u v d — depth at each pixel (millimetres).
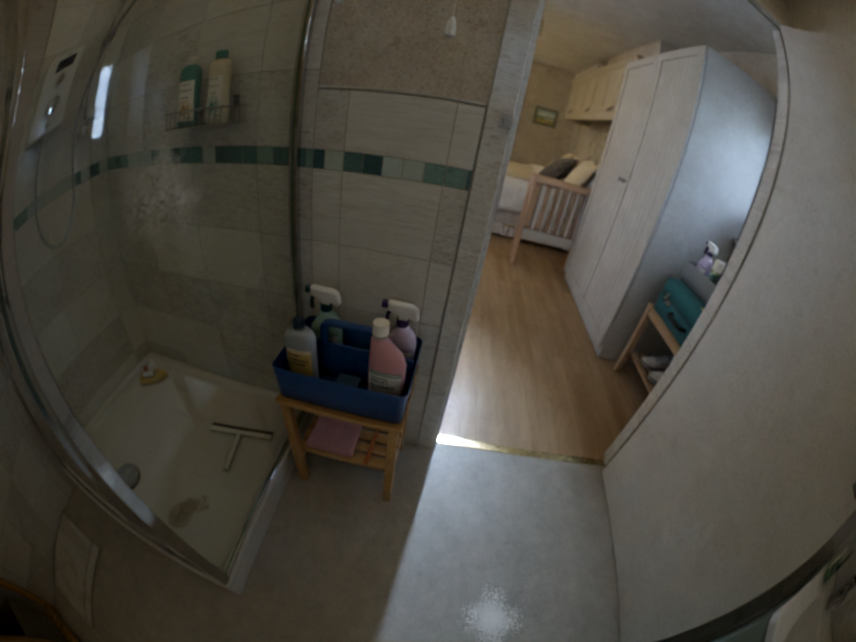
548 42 3034
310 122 689
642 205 1701
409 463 1263
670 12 1172
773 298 614
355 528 1009
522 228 2860
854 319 318
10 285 115
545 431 1507
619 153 2060
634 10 1419
